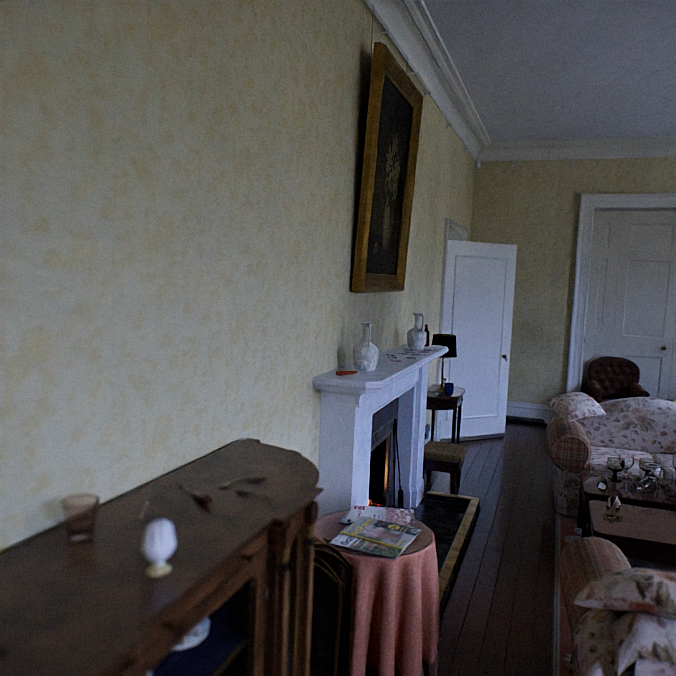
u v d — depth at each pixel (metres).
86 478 1.745
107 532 1.596
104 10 1.686
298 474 2.126
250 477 2.074
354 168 3.729
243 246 2.506
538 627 3.347
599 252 8.306
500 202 8.338
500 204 8.340
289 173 2.870
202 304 2.249
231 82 2.332
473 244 6.988
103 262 1.750
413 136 4.588
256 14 2.476
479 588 3.750
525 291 8.317
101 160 1.715
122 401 1.868
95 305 1.731
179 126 2.043
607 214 8.240
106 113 1.720
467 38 4.721
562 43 4.744
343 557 2.579
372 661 2.714
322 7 3.100
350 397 3.396
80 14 1.606
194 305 2.200
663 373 8.160
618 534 3.517
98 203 1.715
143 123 1.871
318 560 2.507
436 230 6.224
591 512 3.845
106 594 1.292
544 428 8.040
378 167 3.929
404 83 4.171
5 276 1.445
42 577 1.352
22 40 1.444
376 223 4.035
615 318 8.302
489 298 7.171
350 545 2.681
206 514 1.742
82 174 1.651
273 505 1.830
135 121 1.836
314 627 2.614
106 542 1.538
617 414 5.514
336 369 3.626
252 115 2.502
